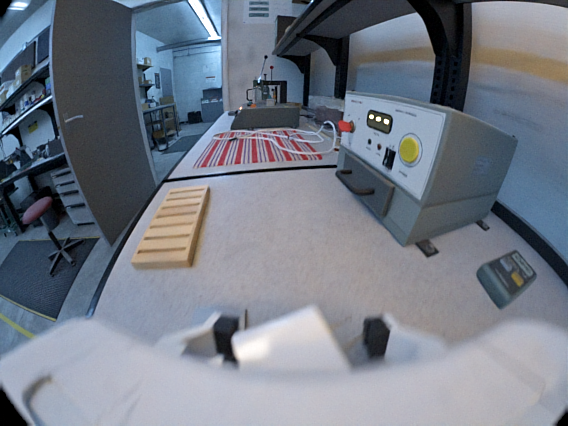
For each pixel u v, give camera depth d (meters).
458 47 0.307
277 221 0.271
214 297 0.165
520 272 0.134
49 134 1.072
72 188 1.045
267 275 0.193
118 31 0.808
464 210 0.224
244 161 0.457
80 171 0.815
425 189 0.180
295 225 0.264
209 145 0.590
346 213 0.291
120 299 0.141
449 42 0.284
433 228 0.220
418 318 0.143
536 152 0.225
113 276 0.162
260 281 0.186
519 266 0.143
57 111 0.523
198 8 2.210
